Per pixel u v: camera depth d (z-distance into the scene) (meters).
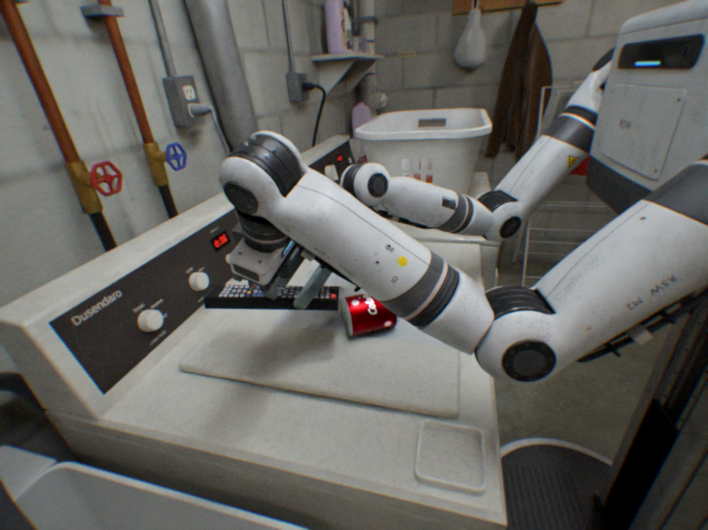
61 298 0.503
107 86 0.721
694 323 0.659
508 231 0.696
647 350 1.816
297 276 0.823
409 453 0.443
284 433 0.480
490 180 2.488
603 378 1.677
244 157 0.319
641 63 0.481
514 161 2.392
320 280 0.521
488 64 2.182
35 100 0.601
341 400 0.528
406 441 0.458
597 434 1.432
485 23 2.095
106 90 0.719
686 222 0.294
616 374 1.693
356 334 0.604
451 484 0.396
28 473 0.514
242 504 0.516
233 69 0.953
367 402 0.508
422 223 0.640
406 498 0.403
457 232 0.676
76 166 0.625
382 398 0.500
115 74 0.735
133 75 0.724
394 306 0.356
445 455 0.438
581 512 0.957
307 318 0.676
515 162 2.393
